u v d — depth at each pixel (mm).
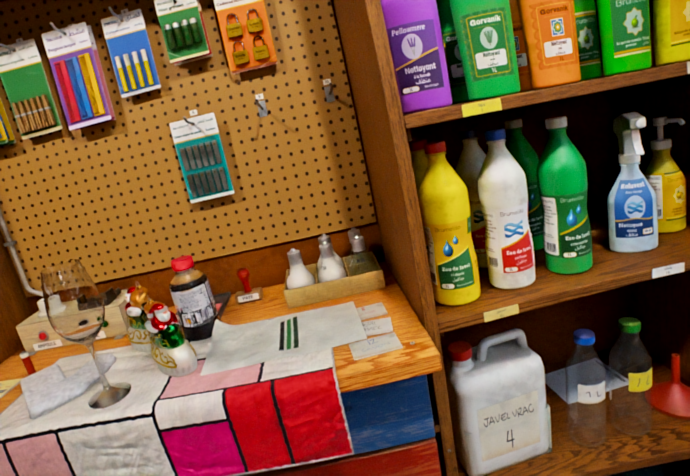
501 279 721
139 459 597
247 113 917
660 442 778
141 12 833
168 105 907
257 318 841
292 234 980
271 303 903
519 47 775
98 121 870
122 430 585
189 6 818
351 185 960
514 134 829
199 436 590
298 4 870
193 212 961
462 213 670
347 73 914
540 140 959
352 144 940
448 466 730
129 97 899
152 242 972
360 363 605
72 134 911
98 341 886
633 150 701
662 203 773
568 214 692
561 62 649
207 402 585
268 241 981
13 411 655
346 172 953
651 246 727
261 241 981
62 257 972
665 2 655
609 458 770
